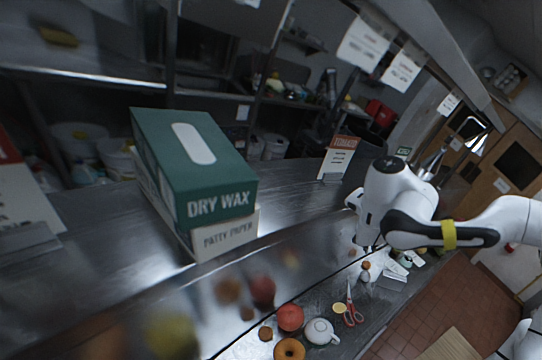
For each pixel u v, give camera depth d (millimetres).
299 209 416
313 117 1737
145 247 138
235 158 197
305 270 565
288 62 1113
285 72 1179
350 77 1022
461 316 2727
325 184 517
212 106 626
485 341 2772
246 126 956
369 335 748
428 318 2317
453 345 1006
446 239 438
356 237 566
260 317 477
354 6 215
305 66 1296
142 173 121
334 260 699
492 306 3389
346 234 646
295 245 443
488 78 2031
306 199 446
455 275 3171
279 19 528
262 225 326
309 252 522
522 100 2295
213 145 171
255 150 1296
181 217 141
